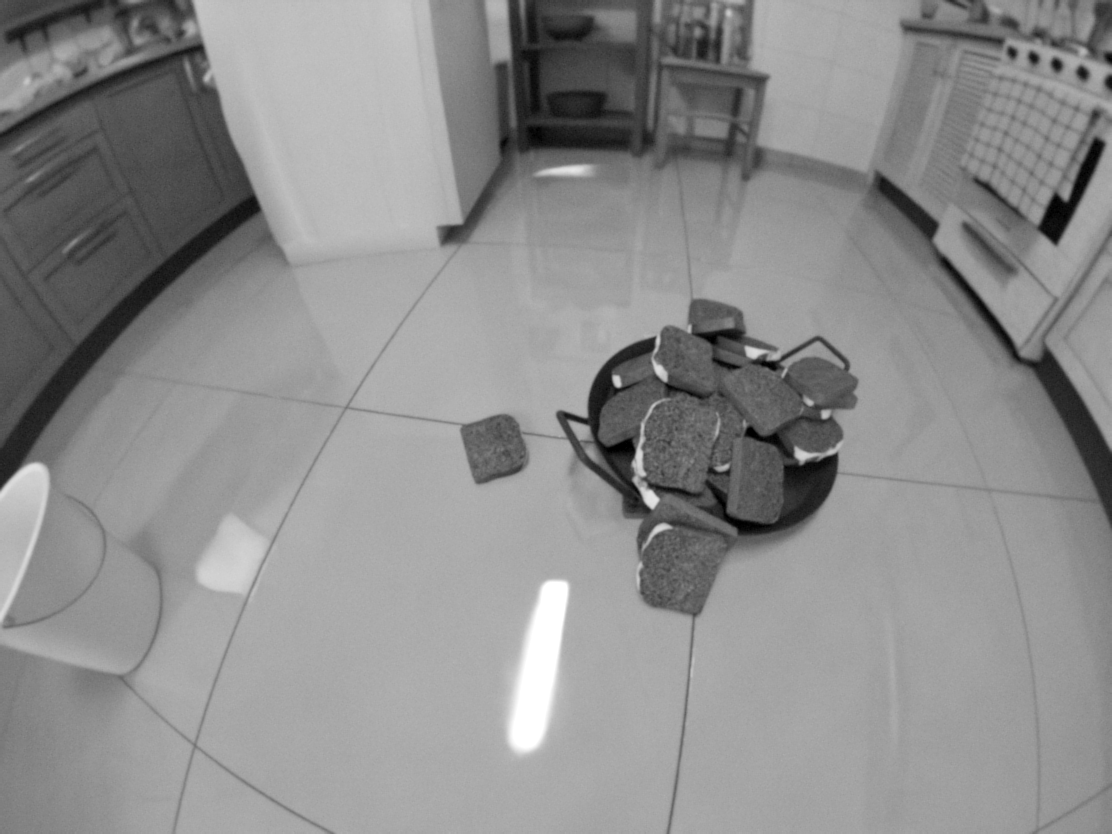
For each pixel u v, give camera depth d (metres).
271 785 0.298
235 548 0.498
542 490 0.566
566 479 0.576
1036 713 0.267
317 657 0.412
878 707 0.346
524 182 1.346
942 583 0.431
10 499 0.255
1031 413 0.624
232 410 0.681
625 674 0.411
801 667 0.395
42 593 0.212
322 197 0.884
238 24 0.480
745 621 0.439
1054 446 0.559
